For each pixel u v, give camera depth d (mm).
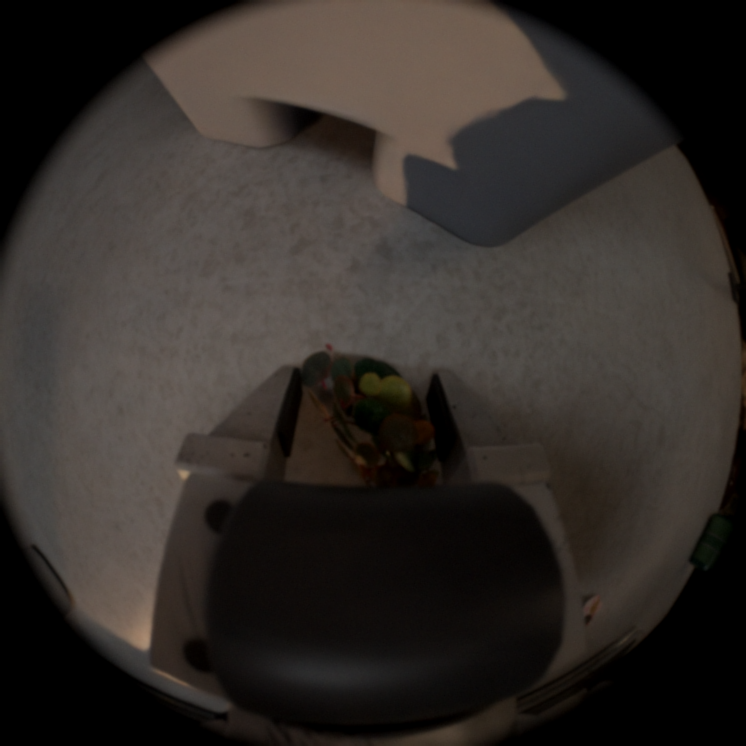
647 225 132
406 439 80
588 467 125
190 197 103
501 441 74
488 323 117
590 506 126
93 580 94
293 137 107
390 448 83
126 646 93
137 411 103
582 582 130
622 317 126
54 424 94
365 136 110
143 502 103
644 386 130
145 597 100
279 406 80
